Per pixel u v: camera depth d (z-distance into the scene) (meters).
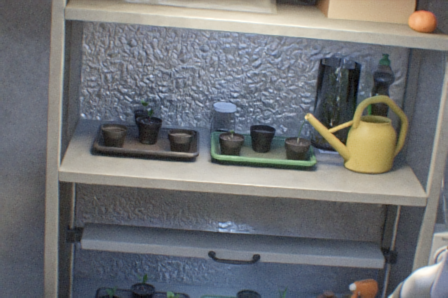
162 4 2.292
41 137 2.721
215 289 2.850
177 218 2.790
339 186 2.360
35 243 2.827
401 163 2.567
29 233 2.816
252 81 2.665
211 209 2.785
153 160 2.416
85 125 2.629
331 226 2.816
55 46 2.191
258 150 2.533
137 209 2.776
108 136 2.407
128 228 2.610
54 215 2.327
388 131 2.449
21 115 2.697
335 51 2.645
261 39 2.627
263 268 2.853
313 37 2.206
